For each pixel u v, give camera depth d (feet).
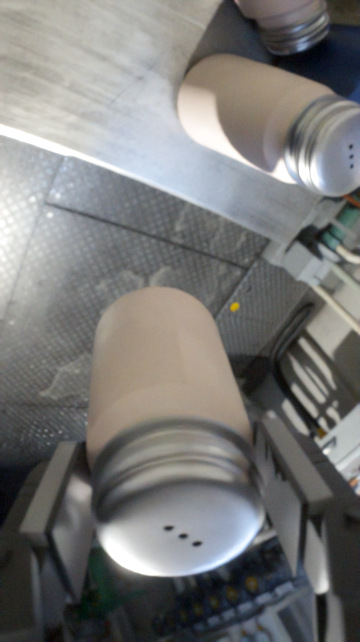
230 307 5.613
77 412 5.835
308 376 6.744
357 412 3.660
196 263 4.754
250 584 4.663
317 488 0.205
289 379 7.086
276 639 4.631
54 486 0.233
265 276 5.465
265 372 7.431
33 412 5.404
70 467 0.256
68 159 3.228
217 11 0.519
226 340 6.135
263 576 4.775
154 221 4.086
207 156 0.714
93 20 0.466
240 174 0.773
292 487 0.210
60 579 0.194
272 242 4.973
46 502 0.215
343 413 6.014
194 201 0.777
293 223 0.935
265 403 7.459
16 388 4.920
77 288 4.263
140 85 0.568
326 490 0.202
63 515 0.214
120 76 0.545
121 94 0.567
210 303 5.368
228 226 4.552
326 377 6.427
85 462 0.292
